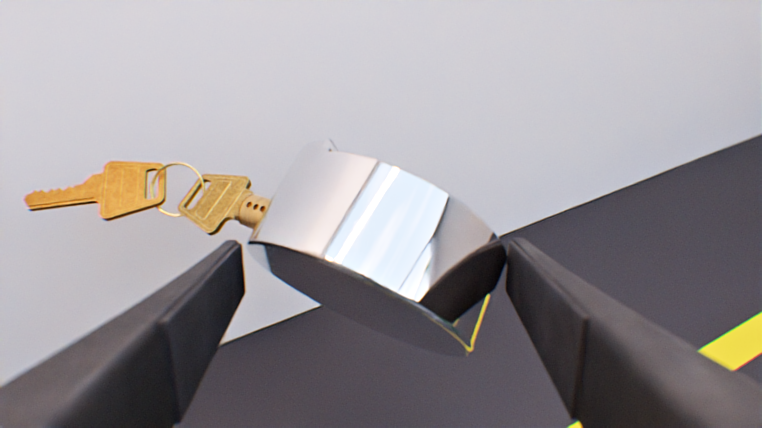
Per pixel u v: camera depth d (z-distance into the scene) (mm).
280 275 164
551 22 296
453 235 126
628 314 92
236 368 299
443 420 267
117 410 76
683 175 437
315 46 239
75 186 190
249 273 293
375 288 119
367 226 121
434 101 288
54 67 195
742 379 70
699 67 385
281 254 132
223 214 182
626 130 385
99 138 217
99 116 212
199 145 239
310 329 320
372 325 173
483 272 133
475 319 133
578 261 358
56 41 191
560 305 105
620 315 92
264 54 230
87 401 69
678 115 406
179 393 98
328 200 126
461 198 341
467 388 282
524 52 298
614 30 322
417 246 121
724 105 430
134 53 206
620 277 344
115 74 206
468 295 128
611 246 369
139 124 221
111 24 196
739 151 464
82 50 197
